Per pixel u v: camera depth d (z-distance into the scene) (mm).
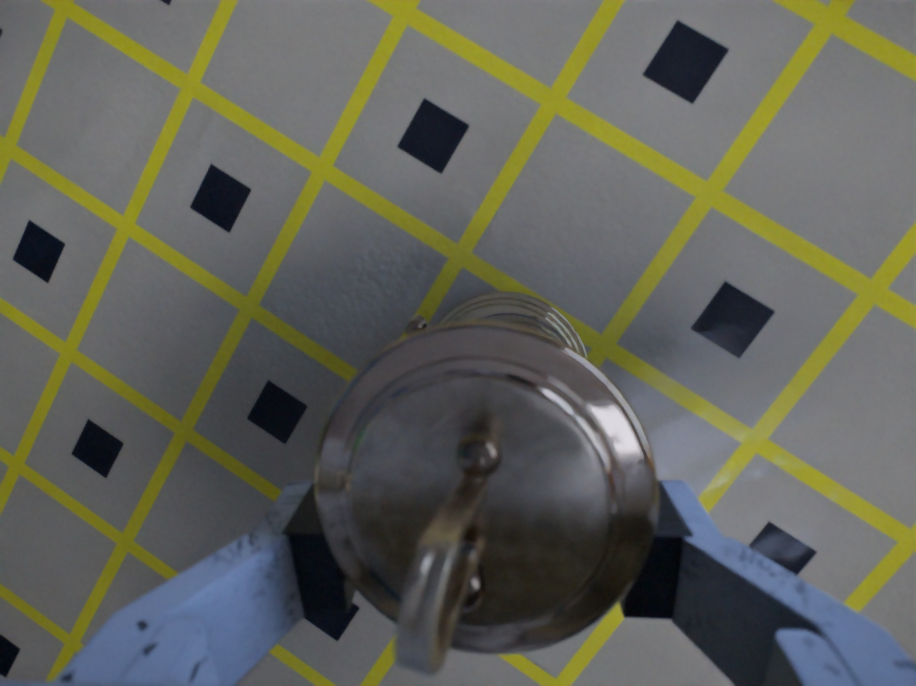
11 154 184
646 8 146
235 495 186
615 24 148
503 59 154
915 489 150
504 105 155
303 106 165
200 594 65
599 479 63
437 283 165
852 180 143
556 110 153
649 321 156
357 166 165
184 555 193
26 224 186
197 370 183
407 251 165
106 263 183
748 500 158
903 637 156
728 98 145
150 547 195
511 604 67
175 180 175
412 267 166
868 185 143
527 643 70
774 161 146
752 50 143
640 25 147
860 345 148
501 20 152
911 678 50
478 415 64
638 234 154
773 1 141
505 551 66
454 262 163
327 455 71
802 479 155
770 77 143
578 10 149
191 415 185
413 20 156
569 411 63
